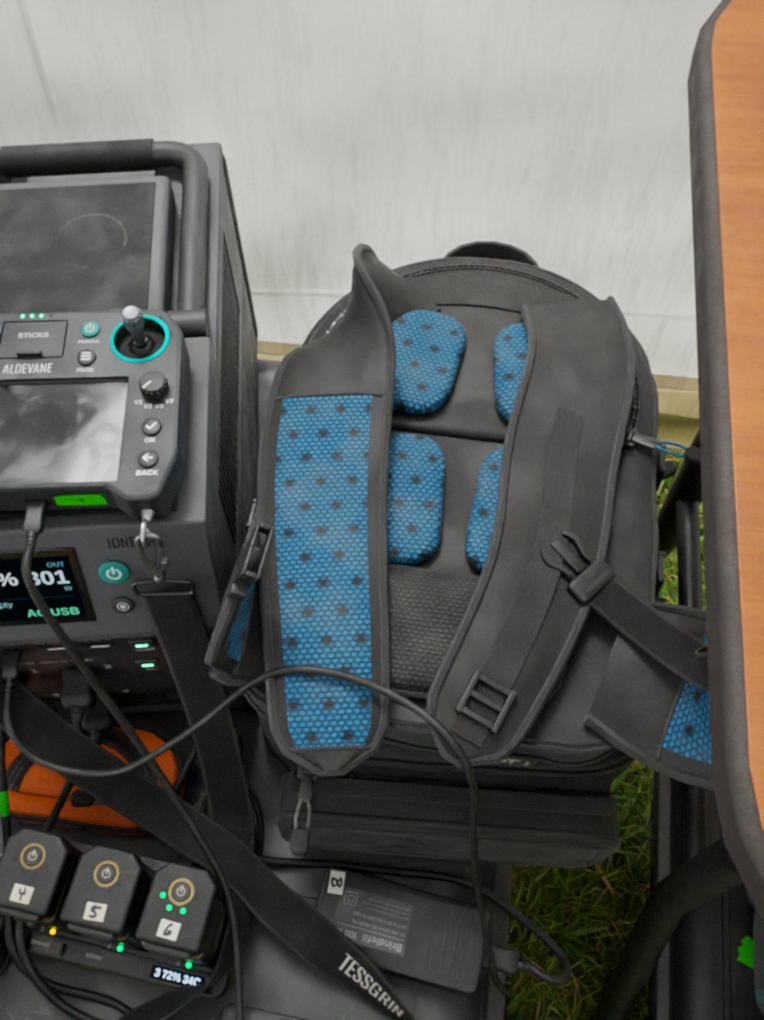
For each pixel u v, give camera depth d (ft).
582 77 2.955
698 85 1.979
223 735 2.437
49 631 2.254
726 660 1.422
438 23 2.856
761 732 1.362
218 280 2.492
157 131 3.312
